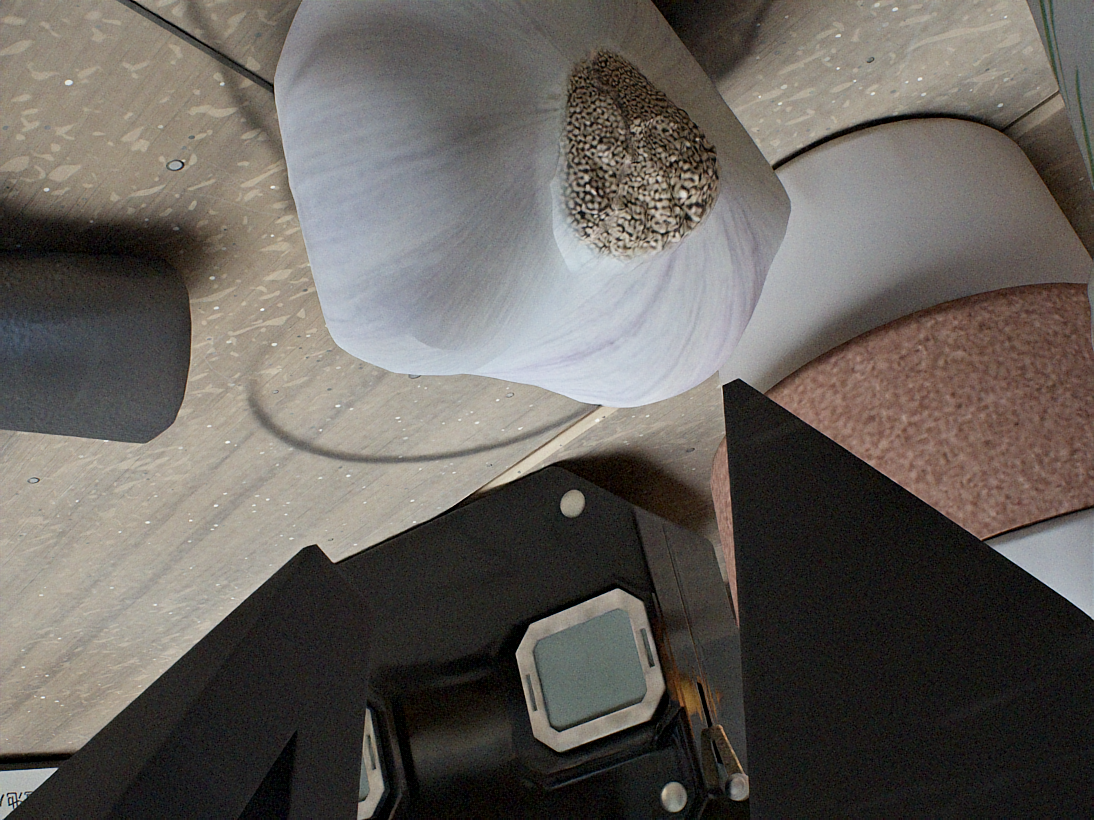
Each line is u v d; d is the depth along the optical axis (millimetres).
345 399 276
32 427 203
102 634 361
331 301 154
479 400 289
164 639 373
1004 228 215
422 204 143
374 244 145
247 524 318
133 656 380
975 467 191
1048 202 227
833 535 84
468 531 330
